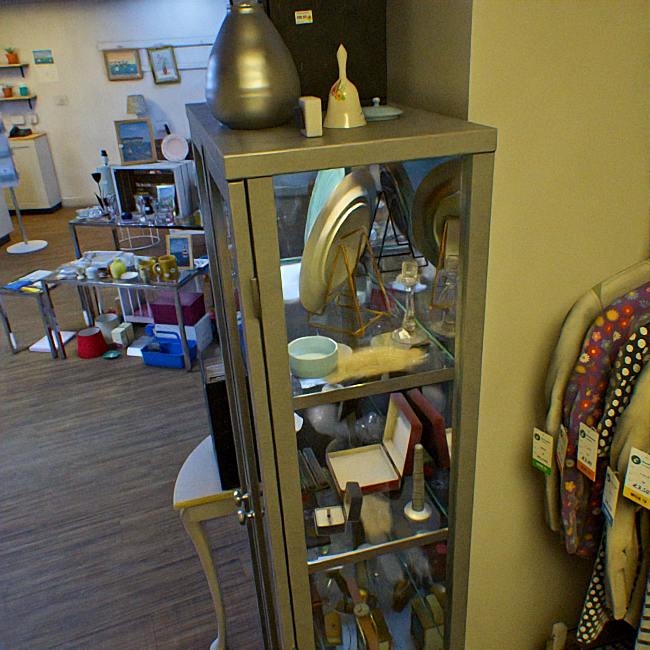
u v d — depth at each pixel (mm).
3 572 2382
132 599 2234
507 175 907
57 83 7117
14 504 2735
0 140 5760
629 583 920
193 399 3451
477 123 863
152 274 3644
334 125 816
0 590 2304
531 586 1311
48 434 3215
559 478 1020
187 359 3694
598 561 938
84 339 3932
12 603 2247
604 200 969
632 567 910
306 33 952
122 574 2342
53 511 2680
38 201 7365
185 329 3885
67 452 3064
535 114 880
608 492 826
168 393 3524
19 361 3985
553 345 1060
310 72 977
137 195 4085
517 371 1062
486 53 826
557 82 869
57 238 6497
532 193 930
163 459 2971
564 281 1012
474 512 1174
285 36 946
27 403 3508
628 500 825
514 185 917
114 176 3966
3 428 3289
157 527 2558
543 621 1372
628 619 948
